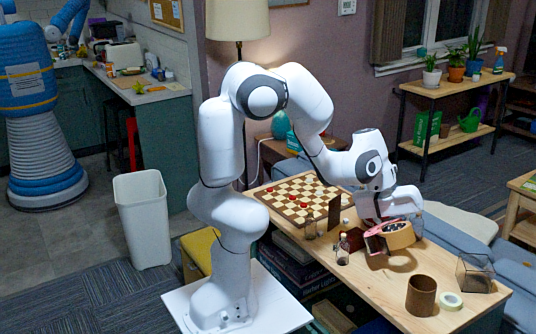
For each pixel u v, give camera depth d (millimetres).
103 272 2779
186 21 2826
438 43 3929
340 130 3556
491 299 1225
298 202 1679
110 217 3340
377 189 1318
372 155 1236
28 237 3133
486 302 1215
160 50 3352
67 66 3859
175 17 2930
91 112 4149
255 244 1891
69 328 2376
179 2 2804
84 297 2584
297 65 1070
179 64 3099
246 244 1170
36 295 2608
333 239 1487
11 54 2987
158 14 3179
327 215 1601
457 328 1142
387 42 3346
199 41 2739
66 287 2664
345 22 3186
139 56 3546
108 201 3551
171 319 2418
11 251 2992
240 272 1236
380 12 3211
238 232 1118
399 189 1340
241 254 1205
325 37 3141
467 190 3576
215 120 1034
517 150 4219
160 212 2630
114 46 3424
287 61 3043
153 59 3394
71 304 2536
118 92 3062
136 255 2717
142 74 3412
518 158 4067
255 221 1106
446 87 3510
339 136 3575
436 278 1305
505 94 3890
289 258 1743
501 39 4259
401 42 3417
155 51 3454
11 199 3443
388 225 1353
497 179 3726
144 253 2726
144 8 3434
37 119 3285
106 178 3905
